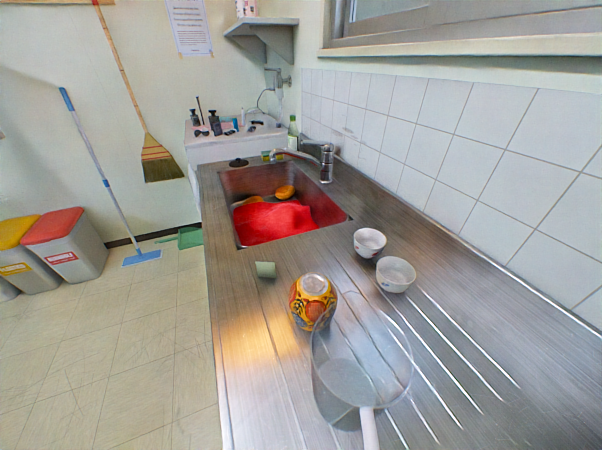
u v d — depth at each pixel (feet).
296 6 2.997
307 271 1.734
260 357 1.246
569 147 0.993
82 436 2.959
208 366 3.646
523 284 1.258
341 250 1.922
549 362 1.192
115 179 5.125
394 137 1.940
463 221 1.542
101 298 4.718
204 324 4.228
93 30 3.736
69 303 4.627
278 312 1.465
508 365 1.186
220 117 4.612
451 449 0.935
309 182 3.115
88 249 4.971
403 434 0.978
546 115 1.038
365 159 2.383
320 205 2.920
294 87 3.689
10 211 4.721
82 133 4.271
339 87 2.507
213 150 3.610
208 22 4.208
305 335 1.341
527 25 1.074
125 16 3.781
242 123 4.249
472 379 1.139
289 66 3.675
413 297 1.538
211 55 4.494
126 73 4.192
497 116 1.218
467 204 1.488
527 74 1.078
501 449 0.930
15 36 3.461
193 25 4.151
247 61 4.779
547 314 1.182
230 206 3.558
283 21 2.940
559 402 1.051
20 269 4.388
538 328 1.235
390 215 2.168
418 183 1.820
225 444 0.952
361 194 2.537
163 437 2.952
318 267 1.772
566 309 1.122
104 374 3.562
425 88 1.568
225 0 4.121
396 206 2.063
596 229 0.974
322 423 1.014
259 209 3.390
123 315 4.396
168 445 2.888
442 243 1.696
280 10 3.486
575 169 0.992
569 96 0.956
